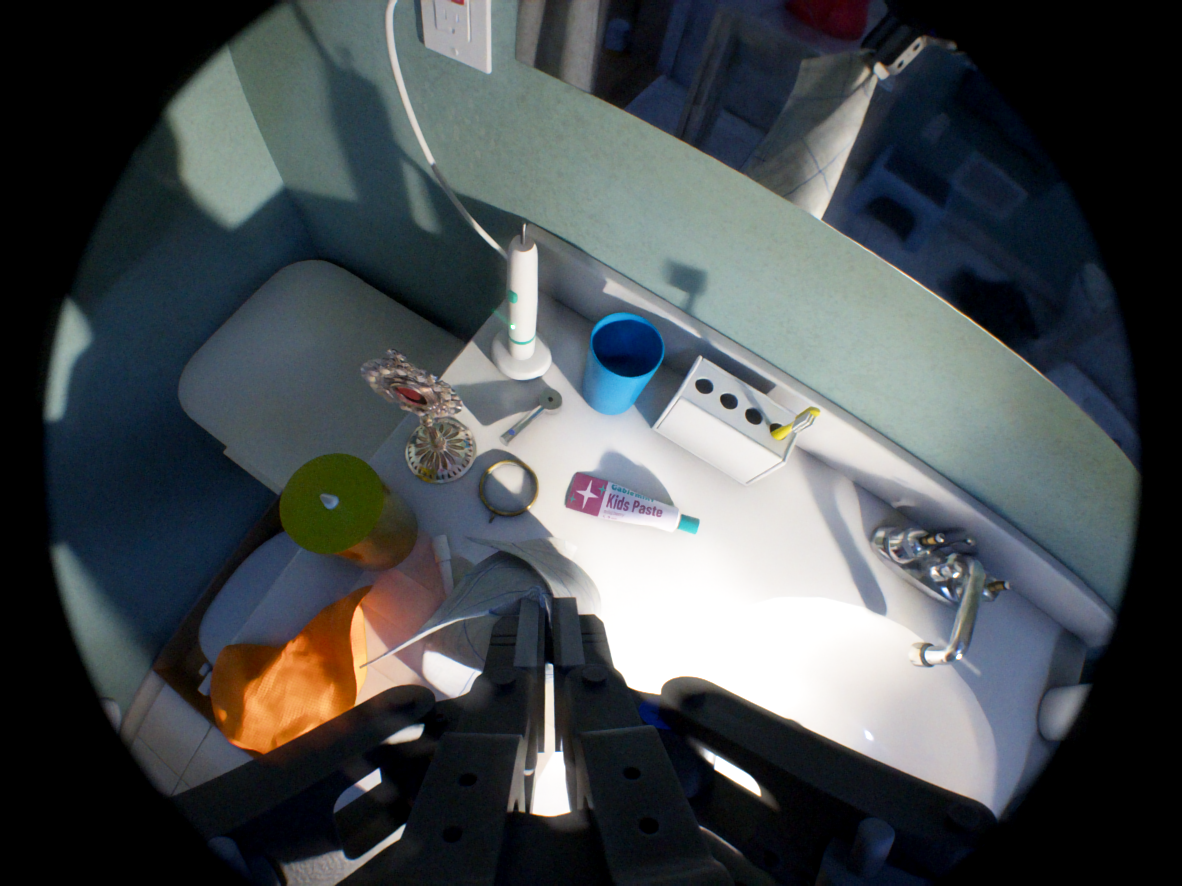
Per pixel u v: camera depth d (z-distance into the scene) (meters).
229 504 1.015
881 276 0.344
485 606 0.163
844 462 0.525
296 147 0.602
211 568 1.062
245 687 0.346
